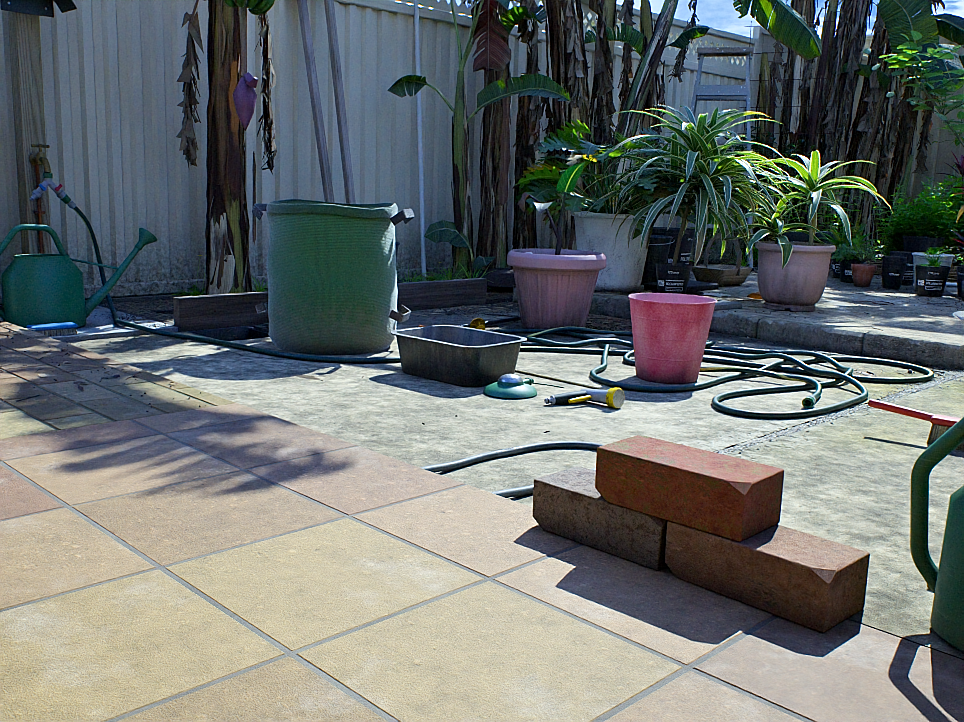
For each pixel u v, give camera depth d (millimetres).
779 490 1242
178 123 4384
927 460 1126
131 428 1911
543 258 3790
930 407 2344
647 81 5561
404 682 975
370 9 5026
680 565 1250
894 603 1203
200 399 2184
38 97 3784
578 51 5091
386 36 5126
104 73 4129
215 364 3046
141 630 1067
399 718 909
